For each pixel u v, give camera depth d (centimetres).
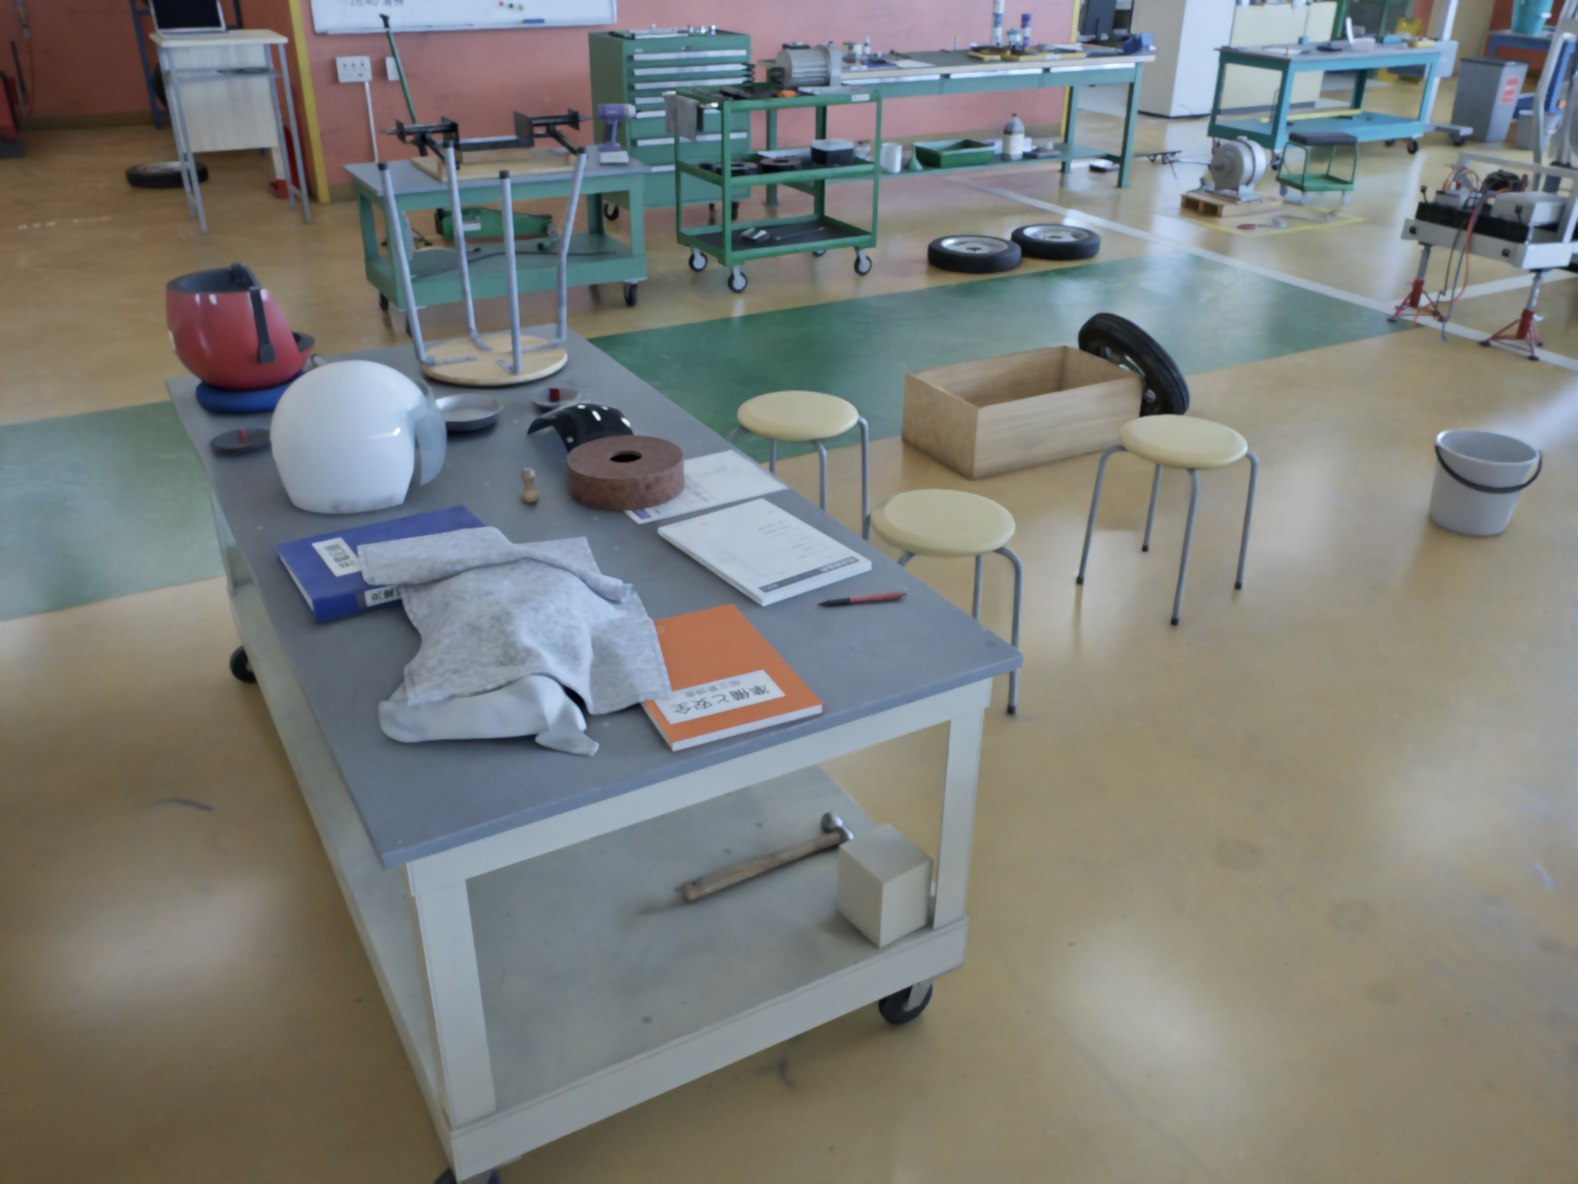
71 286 607.9
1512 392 507.3
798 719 170.0
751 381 505.1
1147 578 365.3
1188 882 253.3
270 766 282.0
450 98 782.4
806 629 190.6
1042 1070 212.4
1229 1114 205.3
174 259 653.4
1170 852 261.2
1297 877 255.1
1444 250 709.7
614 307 590.9
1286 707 308.4
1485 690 316.3
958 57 778.6
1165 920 243.9
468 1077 170.2
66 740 289.3
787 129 901.0
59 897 244.9
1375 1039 219.2
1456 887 253.2
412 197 518.7
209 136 718.9
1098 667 323.0
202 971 228.9
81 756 284.1
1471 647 334.3
